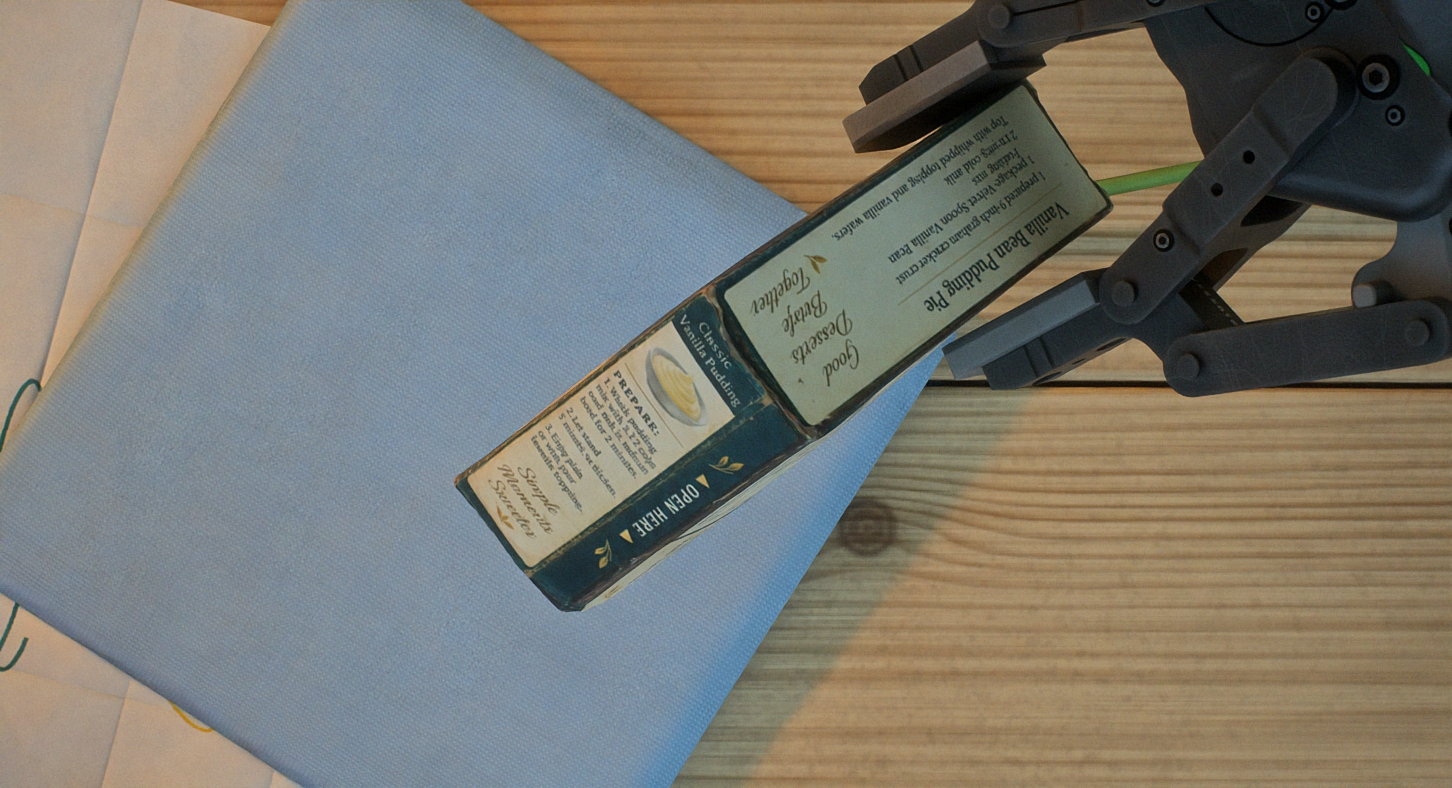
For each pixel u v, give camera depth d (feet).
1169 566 3.494
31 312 3.502
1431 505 3.499
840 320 2.493
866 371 2.487
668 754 3.459
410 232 3.486
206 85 3.518
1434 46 2.364
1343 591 3.493
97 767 3.474
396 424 3.479
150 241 3.491
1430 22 2.357
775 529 3.469
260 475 3.477
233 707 3.463
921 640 3.488
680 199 3.483
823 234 2.511
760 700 3.483
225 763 3.475
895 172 2.571
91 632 3.470
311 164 3.490
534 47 3.495
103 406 3.479
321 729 3.458
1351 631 3.491
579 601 2.623
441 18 3.492
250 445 3.479
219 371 3.483
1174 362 2.554
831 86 3.522
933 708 3.484
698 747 3.480
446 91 3.490
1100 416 3.503
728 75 3.522
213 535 3.471
